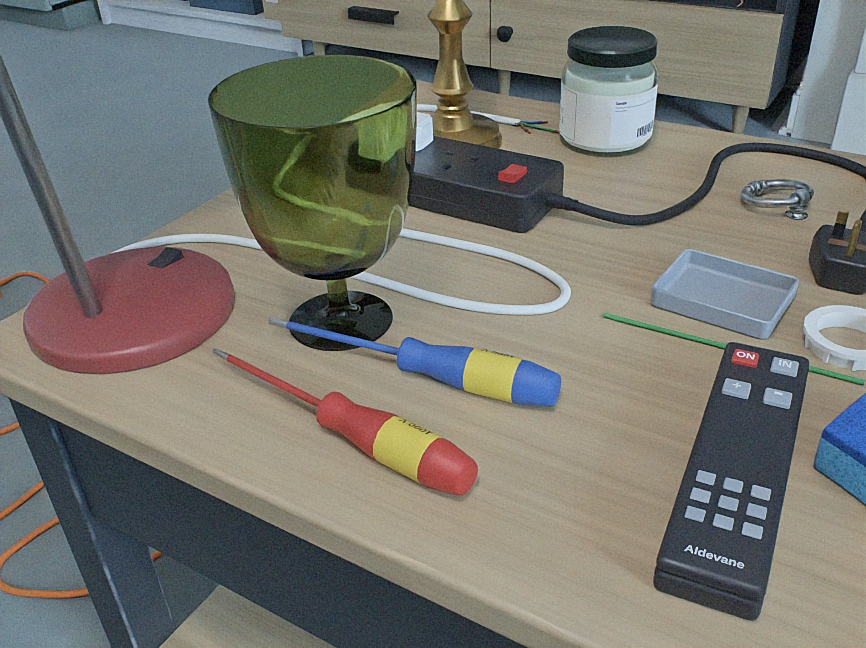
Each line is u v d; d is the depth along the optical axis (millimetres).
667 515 406
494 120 810
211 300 548
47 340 520
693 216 644
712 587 356
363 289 580
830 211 642
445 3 701
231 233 653
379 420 434
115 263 585
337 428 450
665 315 540
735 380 448
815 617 357
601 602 367
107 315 531
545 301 559
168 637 726
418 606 442
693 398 474
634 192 681
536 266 585
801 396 441
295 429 467
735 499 382
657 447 443
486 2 1859
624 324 534
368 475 436
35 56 2467
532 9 1812
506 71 1985
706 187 668
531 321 541
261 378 487
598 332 528
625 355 508
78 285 515
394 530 405
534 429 459
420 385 493
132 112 2063
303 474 438
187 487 511
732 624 356
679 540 366
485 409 474
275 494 428
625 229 633
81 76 2301
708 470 399
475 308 549
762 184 662
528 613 365
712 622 357
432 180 649
